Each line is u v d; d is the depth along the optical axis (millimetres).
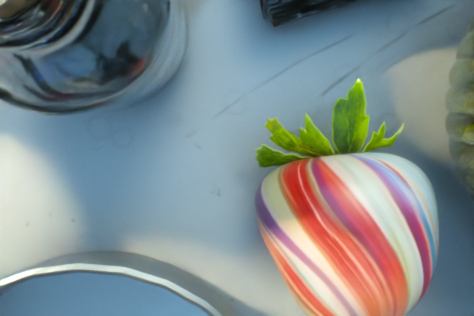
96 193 177
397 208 137
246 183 176
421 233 140
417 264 139
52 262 157
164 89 174
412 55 173
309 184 140
